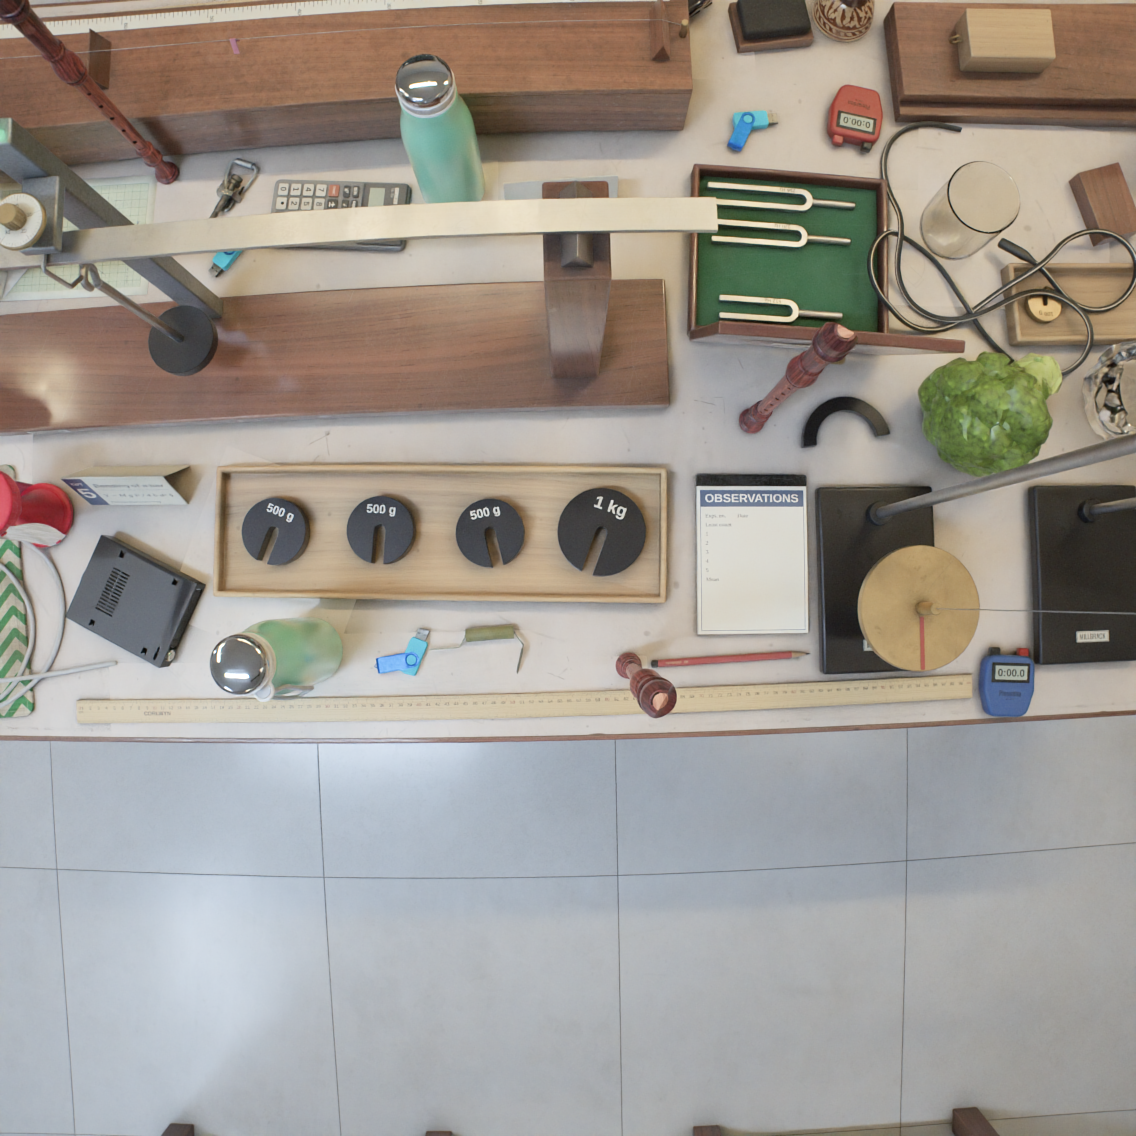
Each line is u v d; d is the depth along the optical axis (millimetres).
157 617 897
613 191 890
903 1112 1692
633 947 1703
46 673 913
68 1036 1699
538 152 937
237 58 849
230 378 908
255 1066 1696
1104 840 1708
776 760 1714
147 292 933
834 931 1704
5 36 850
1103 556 904
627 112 893
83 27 850
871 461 927
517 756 1714
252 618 923
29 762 1714
